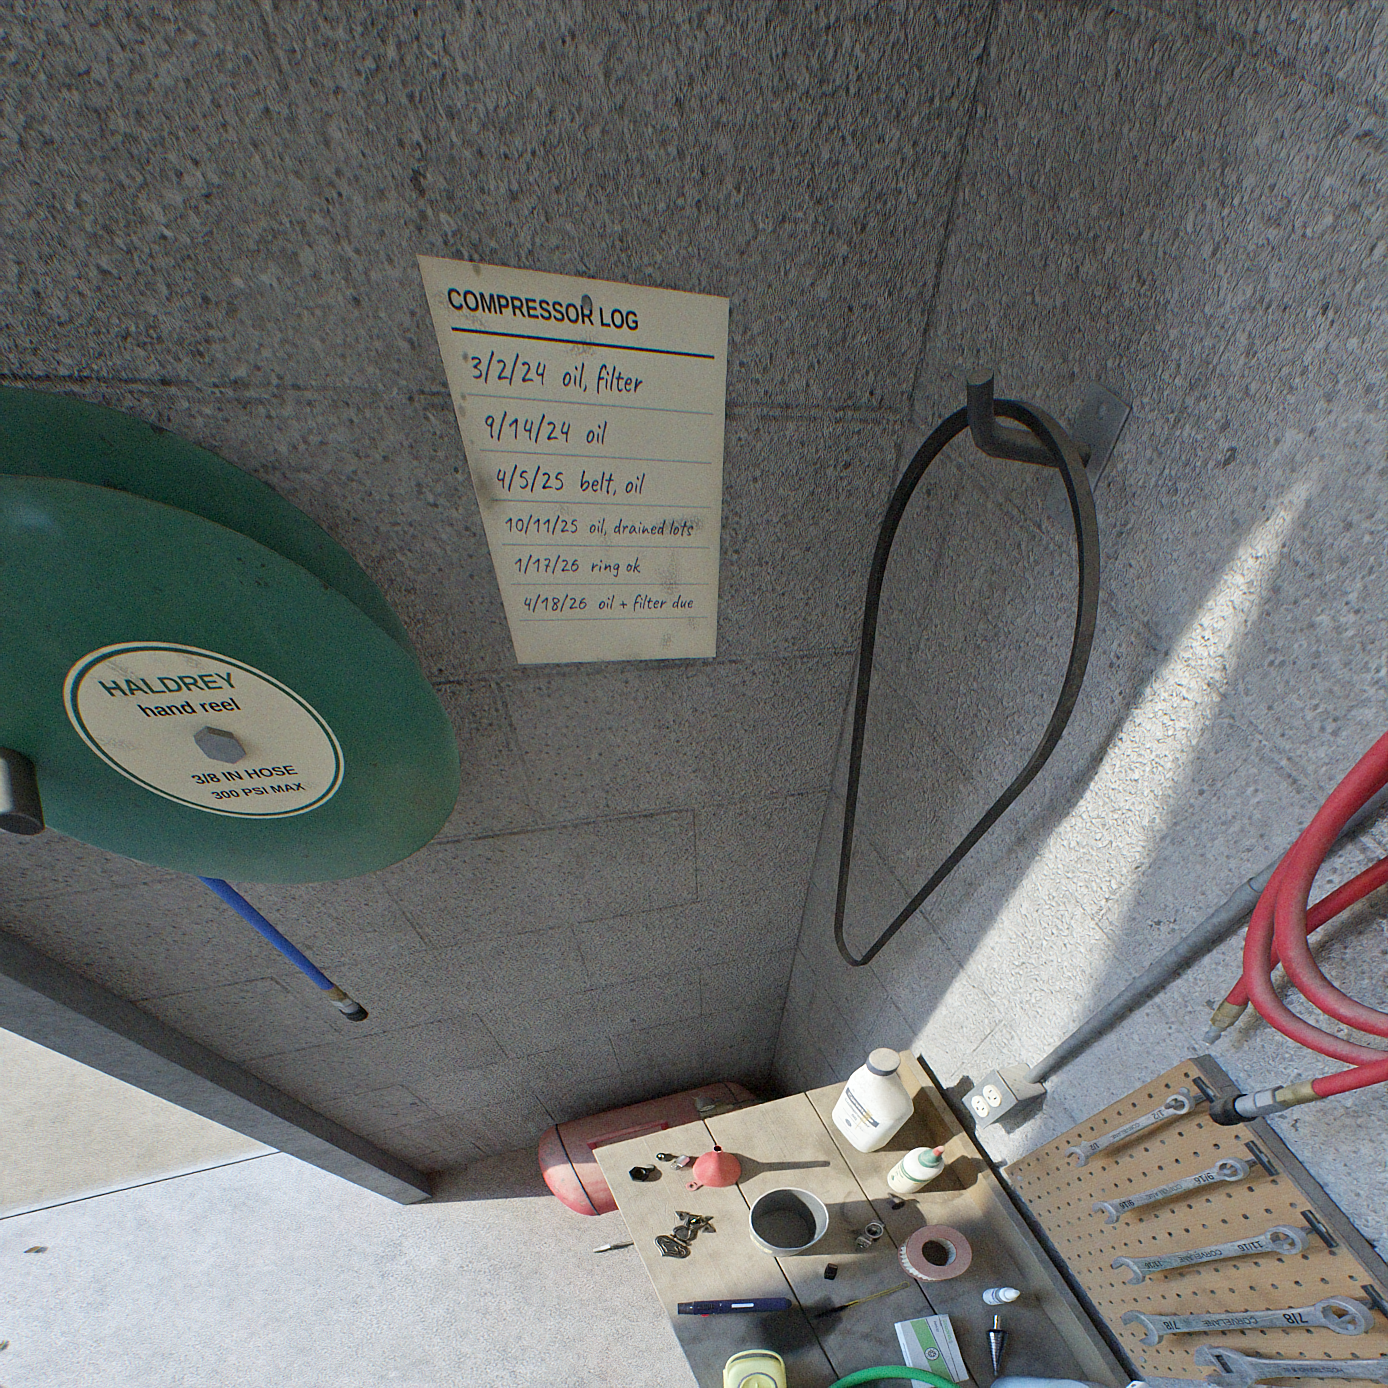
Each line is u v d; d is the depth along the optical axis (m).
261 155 0.354
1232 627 0.415
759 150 0.407
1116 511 0.448
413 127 0.361
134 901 0.732
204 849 0.558
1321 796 0.412
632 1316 1.671
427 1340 1.580
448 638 0.597
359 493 0.489
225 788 0.517
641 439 0.514
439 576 0.552
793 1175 0.974
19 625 0.390
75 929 0.739
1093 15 0.355
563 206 0.402
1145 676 0.477
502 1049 1.294
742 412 0.522
